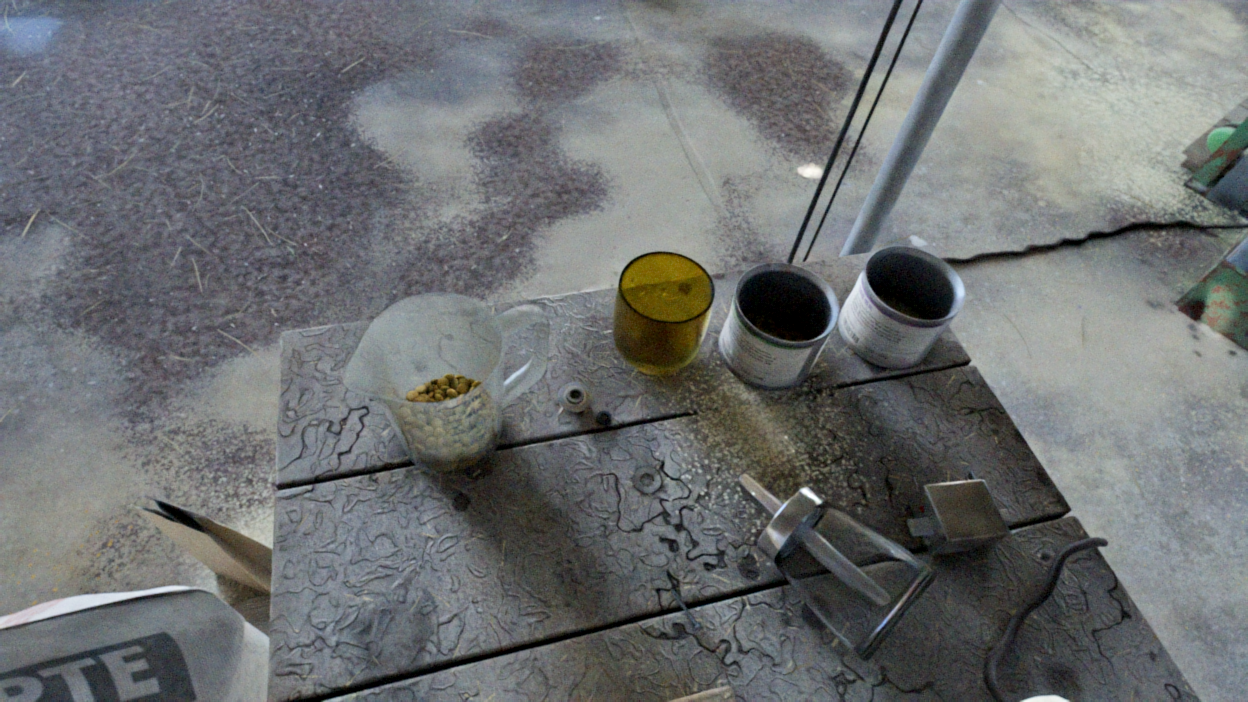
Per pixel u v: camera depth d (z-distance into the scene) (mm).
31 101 1936
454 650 457
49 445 1353
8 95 1942
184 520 1094
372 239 1749
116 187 1773
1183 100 2505
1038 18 2784
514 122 2083
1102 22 2811
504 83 2199
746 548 517
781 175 2052
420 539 499
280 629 456
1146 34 2782
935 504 520
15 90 1957
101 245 1657
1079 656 493
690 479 547
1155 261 1973
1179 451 1590
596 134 2088
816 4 2691
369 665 448
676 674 461
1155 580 1397
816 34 2556
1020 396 1642
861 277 611
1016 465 582
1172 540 1453
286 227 1745
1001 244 1958
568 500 527
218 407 1434
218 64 2115
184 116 1960
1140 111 2435
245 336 1541
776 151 2117
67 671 590
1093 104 2435
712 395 596
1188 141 2349
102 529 1267
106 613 538
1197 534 1467
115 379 1451
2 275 1582
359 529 499
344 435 542
